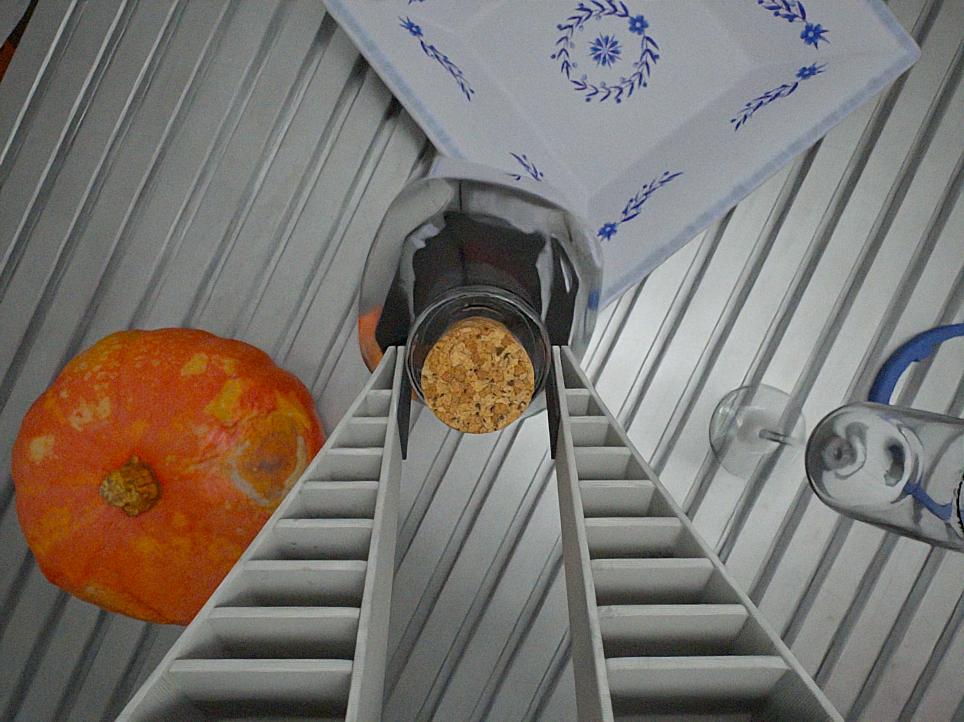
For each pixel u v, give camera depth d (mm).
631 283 397
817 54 410
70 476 357
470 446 452
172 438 357
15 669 462
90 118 454
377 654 120
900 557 447
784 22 412
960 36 440
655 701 117
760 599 450
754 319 446
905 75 443
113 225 455
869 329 445
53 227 456
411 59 403
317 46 457
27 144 455
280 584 123
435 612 454
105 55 458
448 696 455
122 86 453
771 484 448
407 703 456
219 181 453
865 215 443
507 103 434
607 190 433
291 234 452
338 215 453
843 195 453
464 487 452
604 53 436
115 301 456
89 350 383
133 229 467
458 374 141
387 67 398
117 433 357
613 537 130
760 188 445
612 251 403
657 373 448
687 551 129
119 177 454
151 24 452
